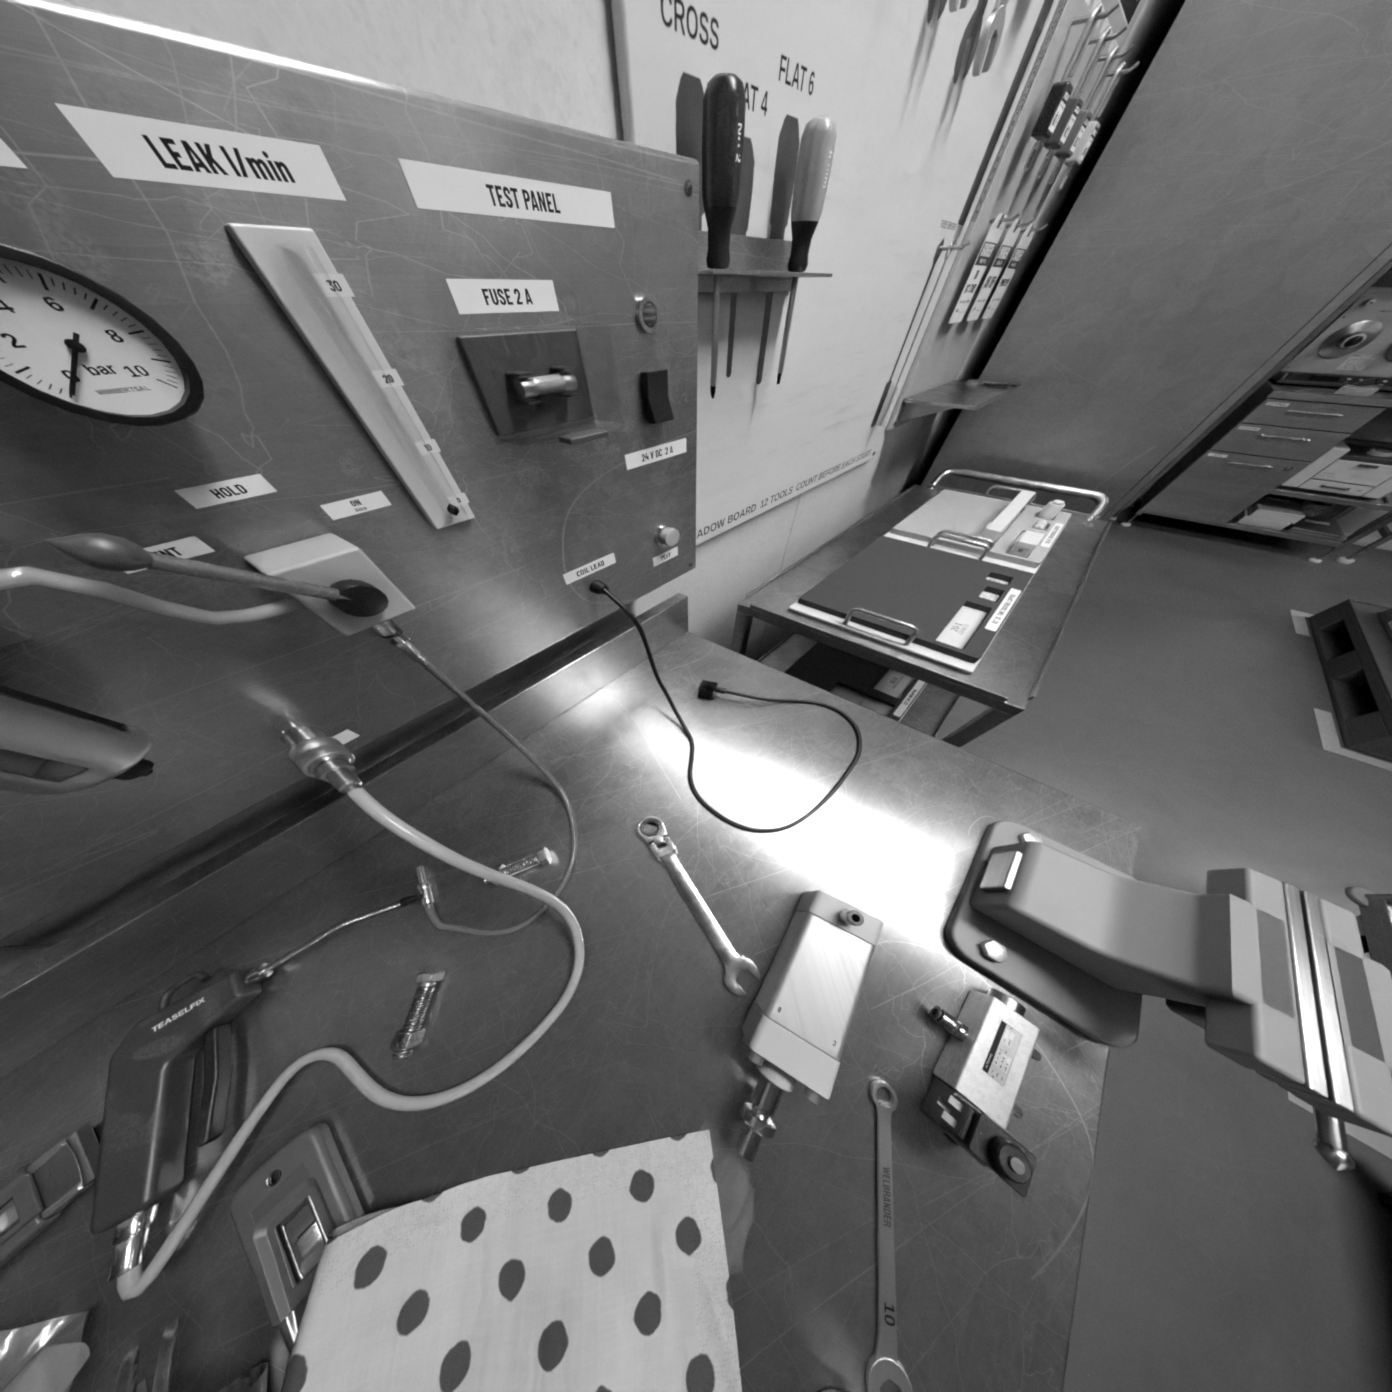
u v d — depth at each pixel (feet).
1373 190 1.928
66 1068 0.898
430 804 1.358
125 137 0.363
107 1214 0.717
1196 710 5.045
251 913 1.109
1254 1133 2.519
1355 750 4.611
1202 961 0.781
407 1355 0.638
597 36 0.729
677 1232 0.740
